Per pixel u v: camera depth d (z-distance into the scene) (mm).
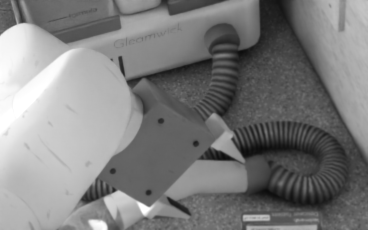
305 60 1367
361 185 1223
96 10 1275
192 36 1327
